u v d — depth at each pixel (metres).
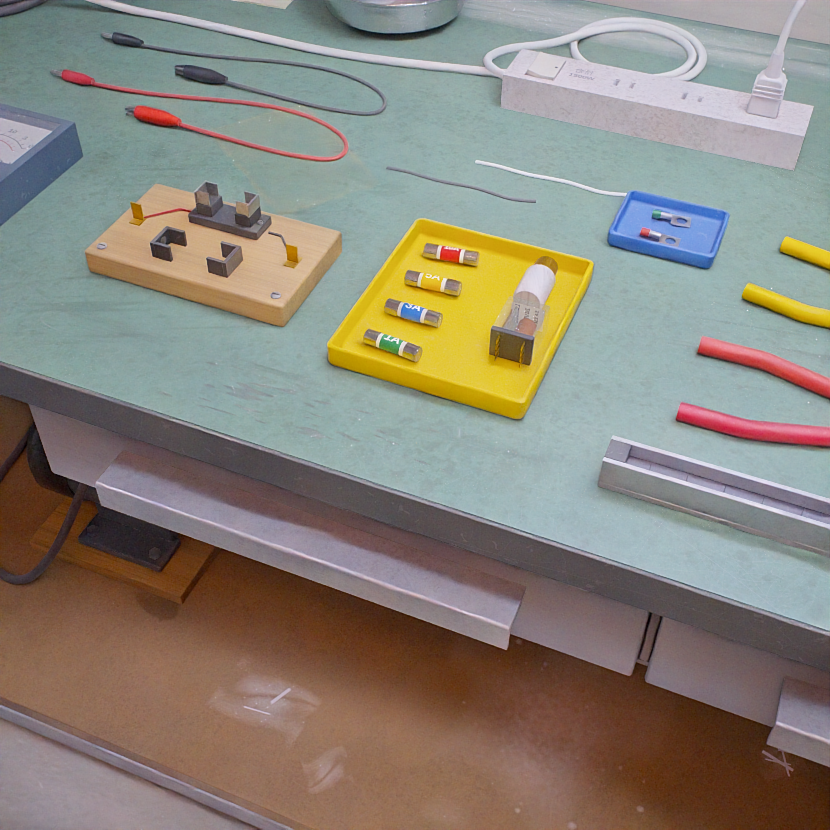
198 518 0.719
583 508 0.597
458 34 0.993
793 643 0.556
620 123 0.868
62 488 1.324
